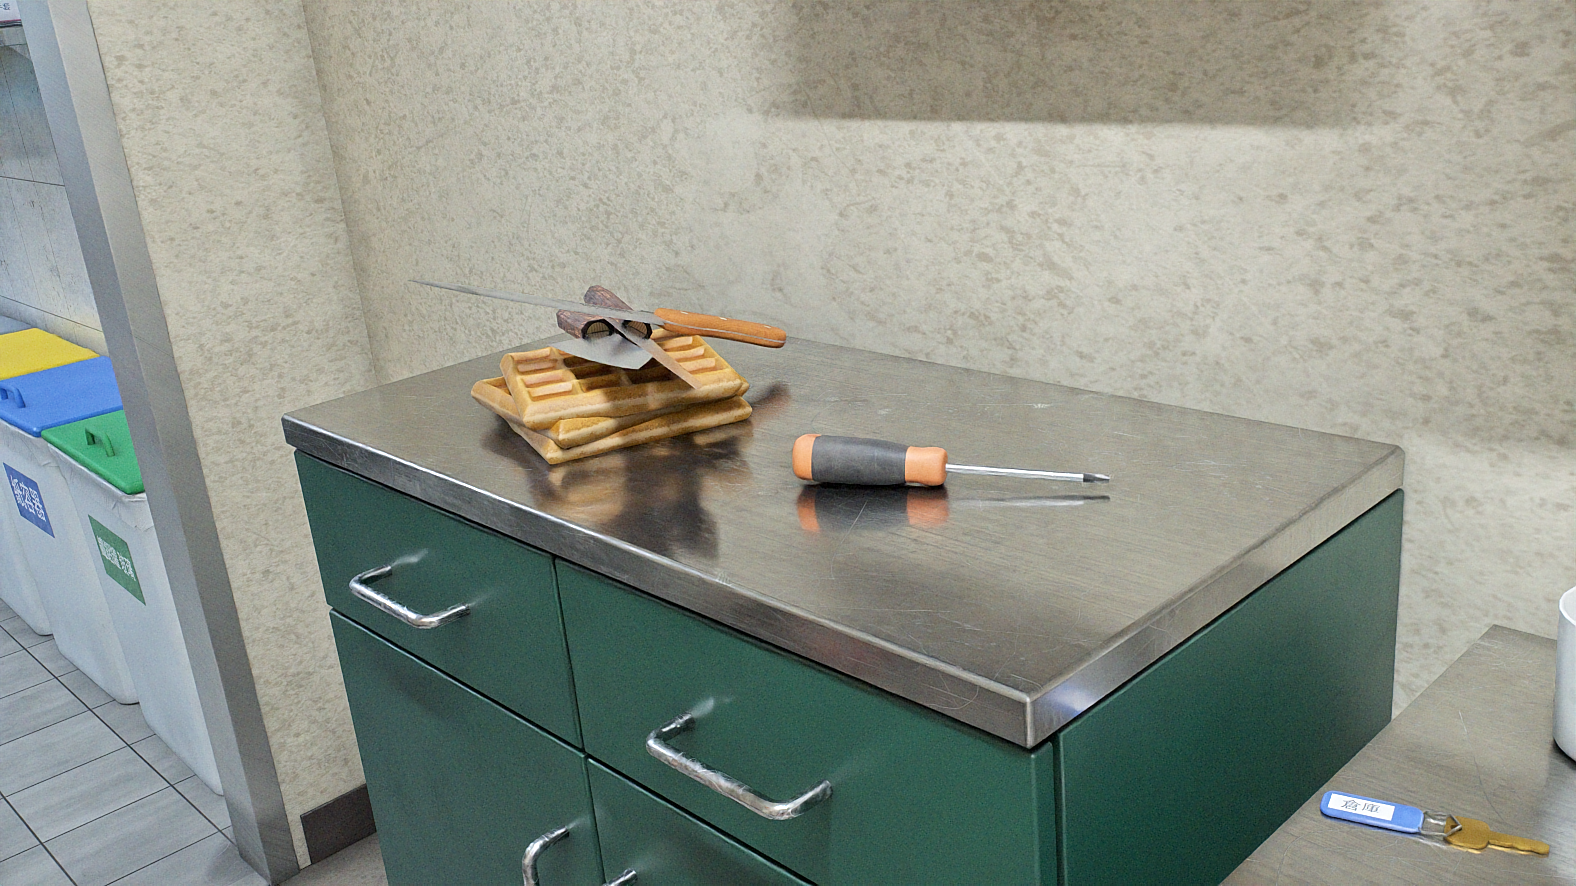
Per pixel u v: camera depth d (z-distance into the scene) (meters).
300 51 1.810
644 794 0.924
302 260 1.861
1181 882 0.768
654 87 1.331
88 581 2.460
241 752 1.915
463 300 1.720
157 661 2.237
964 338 1.136
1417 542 0.902
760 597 0.760
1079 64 0.982
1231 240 0.936
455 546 1.022
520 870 1.106
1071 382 1.069
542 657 0.973
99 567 2.342
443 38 1.578
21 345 2.964
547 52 1.441
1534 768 0.729
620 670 0.898
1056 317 1.062
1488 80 0.791
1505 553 0.863
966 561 0.776
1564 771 0.724
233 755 1.933
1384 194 0.852
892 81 1.112
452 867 1.210
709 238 1.337
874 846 0.753
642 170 1.382
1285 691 0.820
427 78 1.629
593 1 1.361
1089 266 1.026
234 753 1.927
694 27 1.265
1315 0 0.849
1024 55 1.014
